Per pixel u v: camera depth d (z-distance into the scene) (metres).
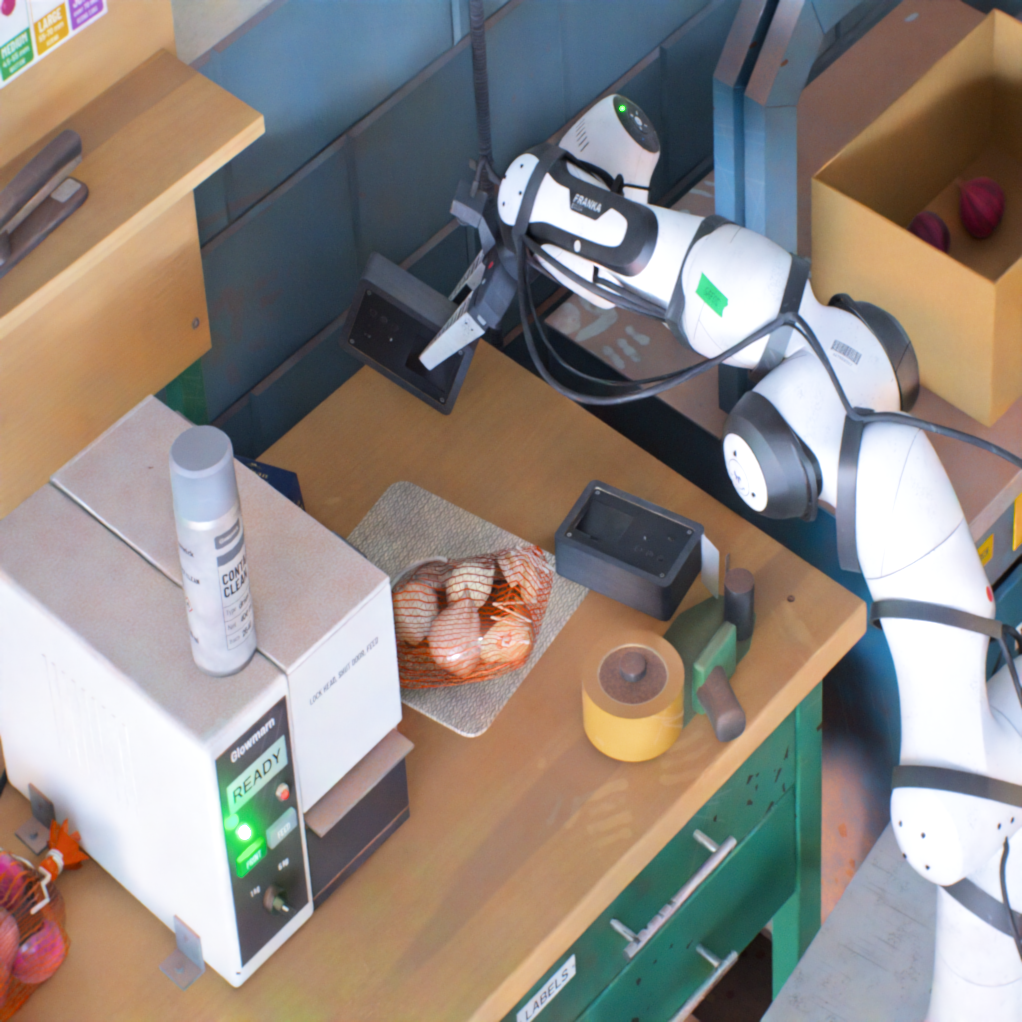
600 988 3.346
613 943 3.337
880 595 3.006
